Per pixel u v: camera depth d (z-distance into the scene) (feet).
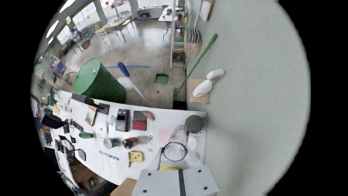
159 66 6.190
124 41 7.591
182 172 0.320
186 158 1.567
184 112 1.992
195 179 0.257
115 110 1.938
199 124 1.427
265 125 0.425
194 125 1.420
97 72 2.520
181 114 1.972
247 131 0.658
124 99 5.054
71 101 1.894
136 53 6.745
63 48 7.968
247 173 0.359
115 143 1.407
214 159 1.148
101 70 2.788
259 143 0.425
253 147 0.482
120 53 6.813
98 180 2.336
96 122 1.757
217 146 1.205
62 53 8.307
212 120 1.624
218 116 1.413
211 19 1.579
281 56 0.237
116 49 7.091
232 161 0.705
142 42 7.378
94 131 1.646
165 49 6.946
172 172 0.328
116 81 4.208
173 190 0.202
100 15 7.564
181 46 6.081
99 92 2.928
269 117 0.399
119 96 4.447
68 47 8.693
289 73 0.179
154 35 7.878
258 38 0.472
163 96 5.314
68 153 0.637
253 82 0.668
